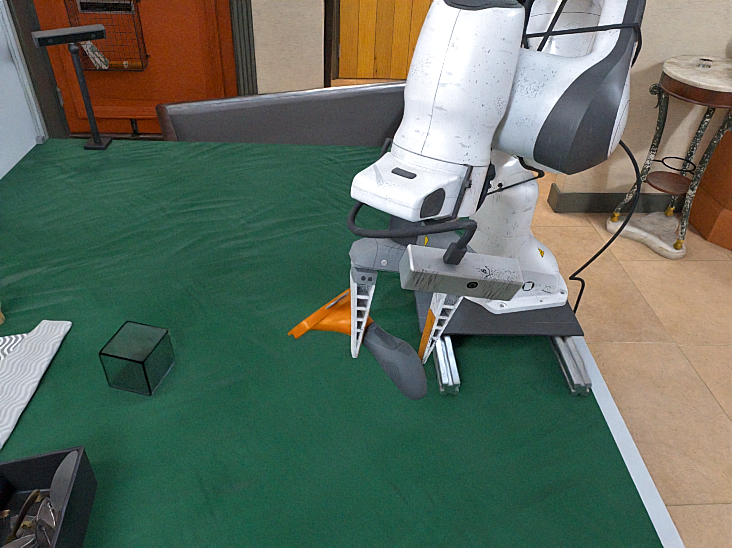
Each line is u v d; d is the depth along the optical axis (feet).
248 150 5.365
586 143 1.600
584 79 1.576
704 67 8.340
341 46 15.470
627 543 2.441
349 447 2.774
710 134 9.794
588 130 1.577
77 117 12.172
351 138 9.696
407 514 2.508
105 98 11.983
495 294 1.421
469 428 2.892
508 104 1.662
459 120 1.496
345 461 2.710
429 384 3.119
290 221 4.396
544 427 2.916
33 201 4.485
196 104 8.448
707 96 7.861
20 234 4.115
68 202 4.493
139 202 4.535
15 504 2.458
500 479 2.665
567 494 2.616
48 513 2.404
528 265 3.377
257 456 2.714
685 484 6.048
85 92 4.998
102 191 4.651
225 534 2.404
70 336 3.307
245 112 8.772
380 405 2.989
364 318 1.811
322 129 9.409
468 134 1.520
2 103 4.757
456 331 3.293
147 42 11.360
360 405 2.984
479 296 1.425
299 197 4.696
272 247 4.107
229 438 2.789
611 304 8.423
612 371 7.331
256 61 11.142
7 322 3.380
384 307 3.622
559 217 10.375
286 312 3.548
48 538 2.278
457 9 1.428
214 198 4.630
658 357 7.569
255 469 2.657
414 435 2.845
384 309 3.607
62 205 4.454
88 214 4.364
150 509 2.480
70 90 11.760
